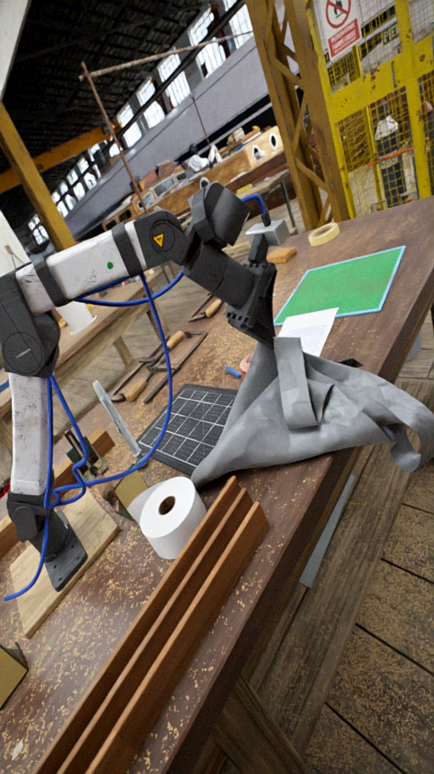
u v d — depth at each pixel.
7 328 0.477
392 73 2.223
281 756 0.584
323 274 1.053
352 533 1.110
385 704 0.938
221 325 1.165
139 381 1.078
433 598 1.057
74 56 19.980
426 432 0.553
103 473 0.831
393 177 2.914
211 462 0.577
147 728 0.380
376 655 1.024
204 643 0.425
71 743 0.388
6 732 0.465
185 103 14.635
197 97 14.262
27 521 0.602
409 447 0.654
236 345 0.997
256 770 0.539
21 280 0.469
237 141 7.242
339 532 1.134
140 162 17.550
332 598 0.999
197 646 0.422
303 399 0.538
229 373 0.897
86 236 26.483
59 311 2.318
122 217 11.340
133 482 0.655
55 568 0.629
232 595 0.454
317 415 0.551
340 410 0.538
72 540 0.666
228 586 0.453
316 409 0.553
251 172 6.336
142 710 0.374
